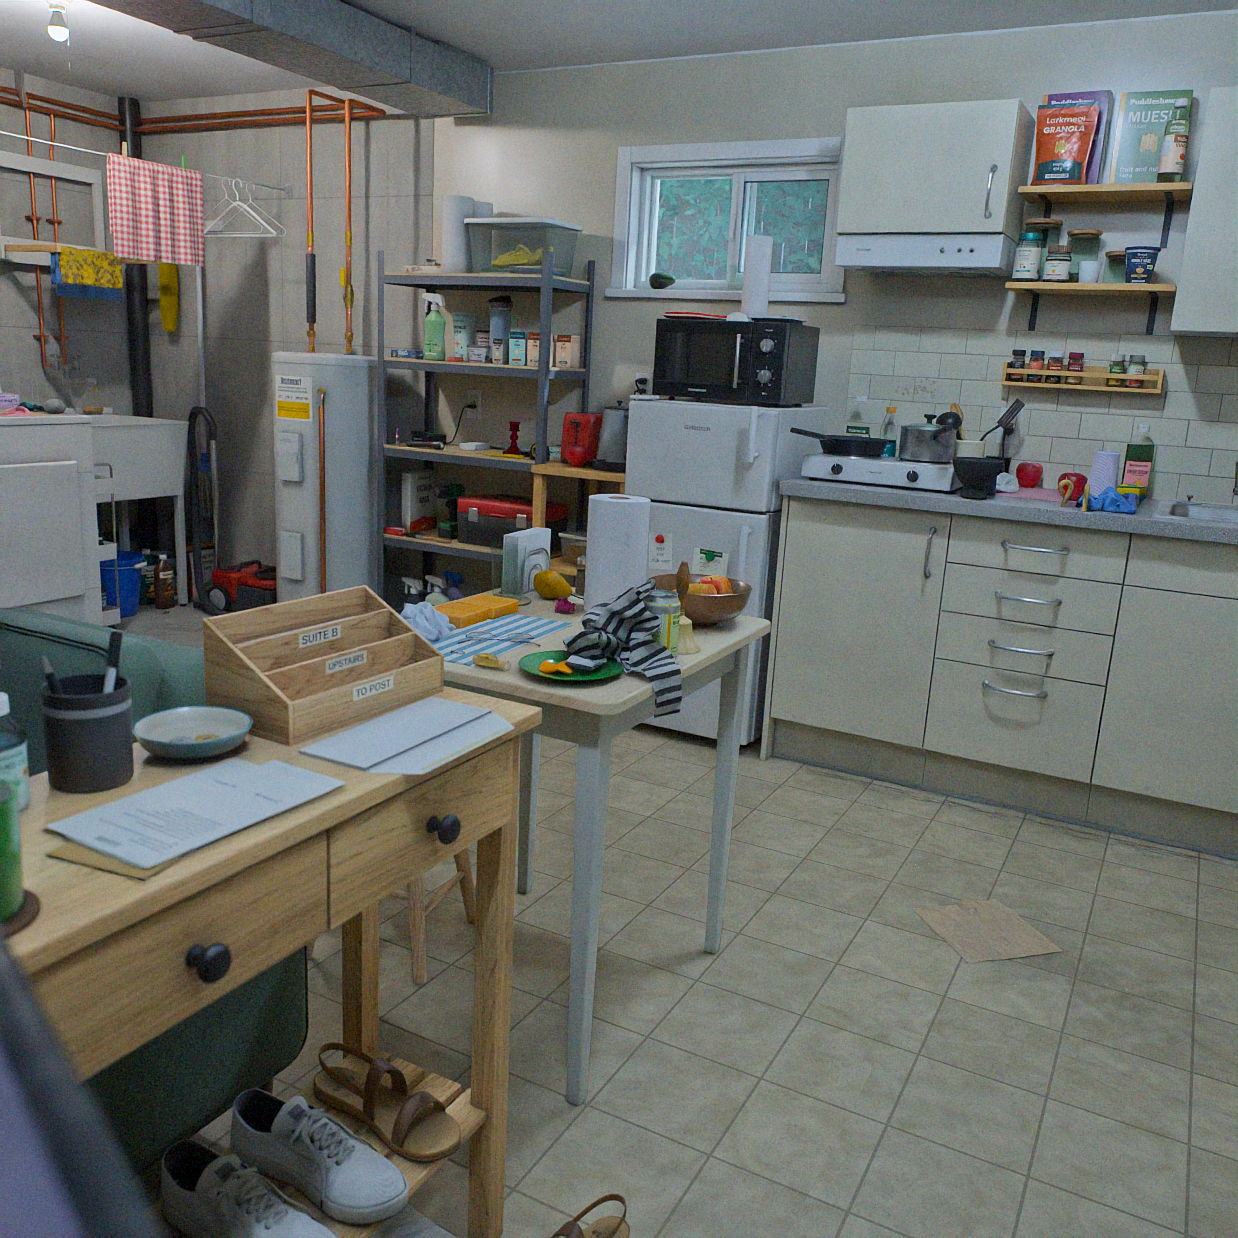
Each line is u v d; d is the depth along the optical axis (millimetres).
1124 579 2971
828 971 2319
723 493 3422
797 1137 1813
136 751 1183
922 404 3657
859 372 3737
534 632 2018
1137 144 3160
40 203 4785
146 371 5294
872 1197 1690
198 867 932
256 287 4958
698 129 3857
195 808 1036
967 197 3185
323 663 1307
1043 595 3037
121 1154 1409
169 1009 929
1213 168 2888
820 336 3785
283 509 4436
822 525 3302
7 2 3634
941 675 3213
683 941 2408
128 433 4693
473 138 4292
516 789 1417
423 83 3746
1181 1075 2032
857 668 3331
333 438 4322
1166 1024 2193
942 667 3207
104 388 5201
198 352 5204
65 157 4853
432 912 2473
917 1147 1805
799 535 3342
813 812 3149
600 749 1698
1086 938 2517
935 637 3201
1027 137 3268
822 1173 1734
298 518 4400
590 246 4137
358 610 1473
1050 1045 2102
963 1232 1630
